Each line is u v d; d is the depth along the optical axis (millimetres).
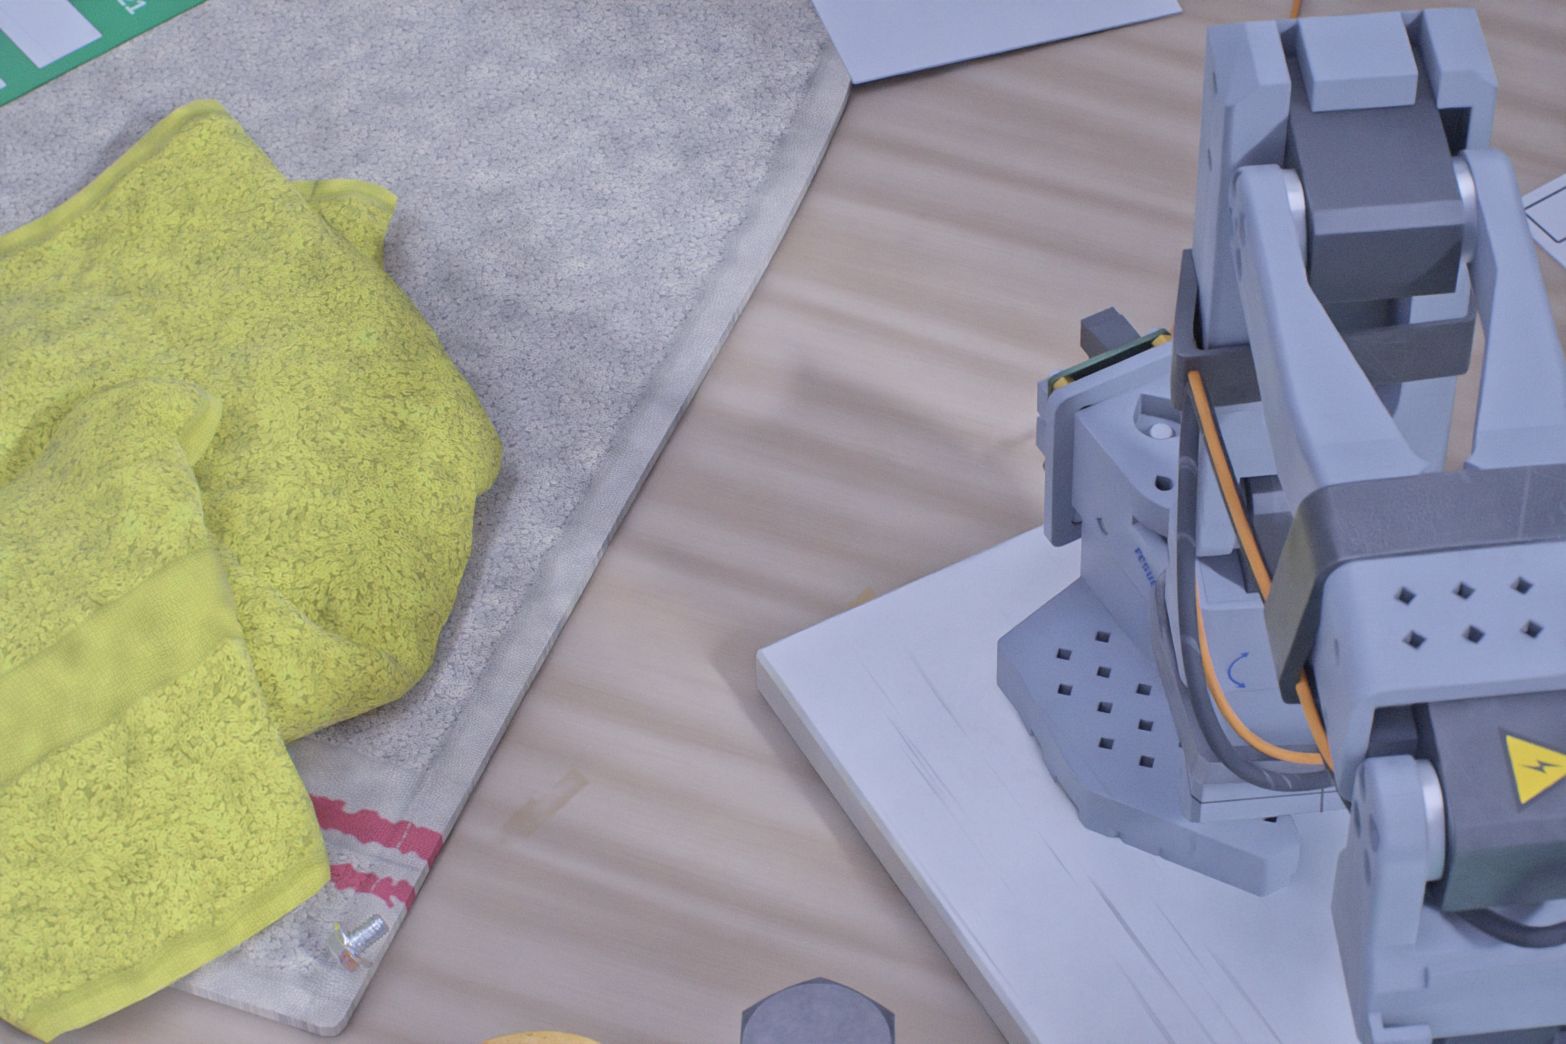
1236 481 773
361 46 1172
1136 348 967
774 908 974
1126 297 1103
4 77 1166
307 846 966
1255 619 869
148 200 1110
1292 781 862
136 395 1009
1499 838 662
